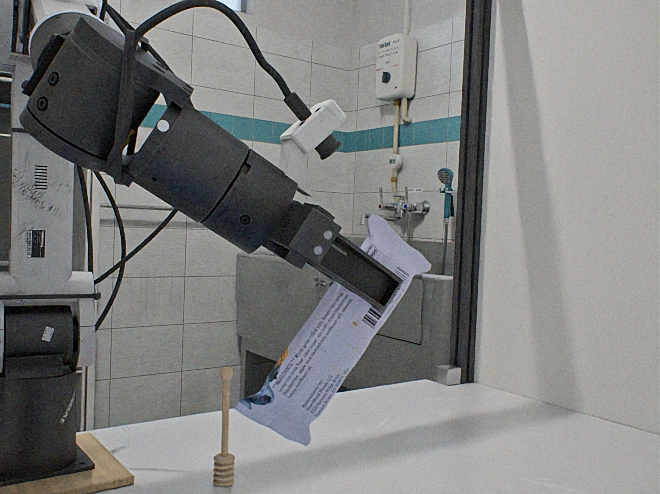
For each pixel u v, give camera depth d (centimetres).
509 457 70.6
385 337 198.8
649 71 82.4
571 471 67.2
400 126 285.5
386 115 293.1
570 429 81.7
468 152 102.8
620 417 85.0
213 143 37.6
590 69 89.1
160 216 261.7
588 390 88.7
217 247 277.6
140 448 68.9
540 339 95.1
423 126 273.9
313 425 79.2
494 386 101.8
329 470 64.8
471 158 102.3
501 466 67.8
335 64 309.8
